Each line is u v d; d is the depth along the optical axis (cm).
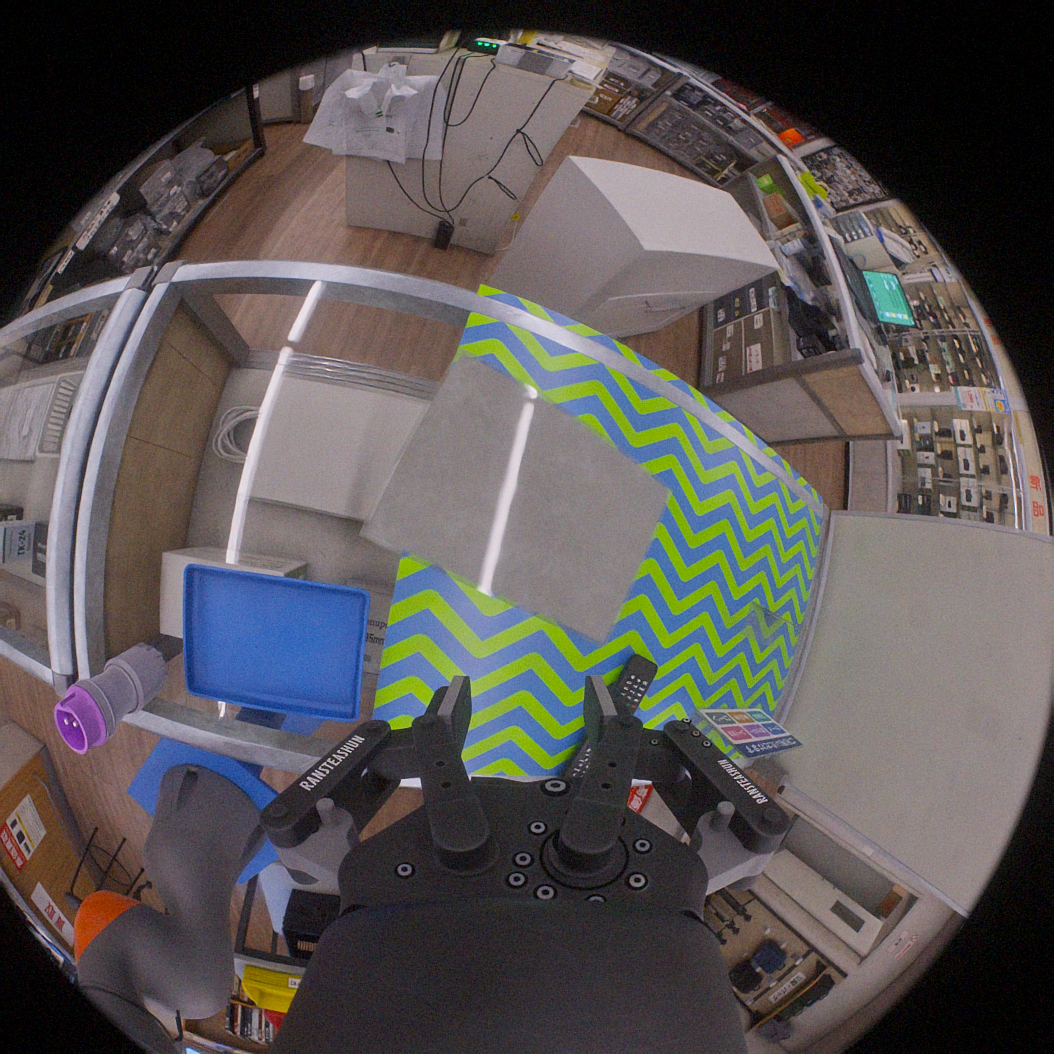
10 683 65.9
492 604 39.2
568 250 67.1
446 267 105.2
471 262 107.1
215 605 30.6
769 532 50.4
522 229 72.4
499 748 42.8
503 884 6.1
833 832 176.6
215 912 28.2
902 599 38.0
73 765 88.0
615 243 54.8
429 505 35.4
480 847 6.3
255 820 49.8
